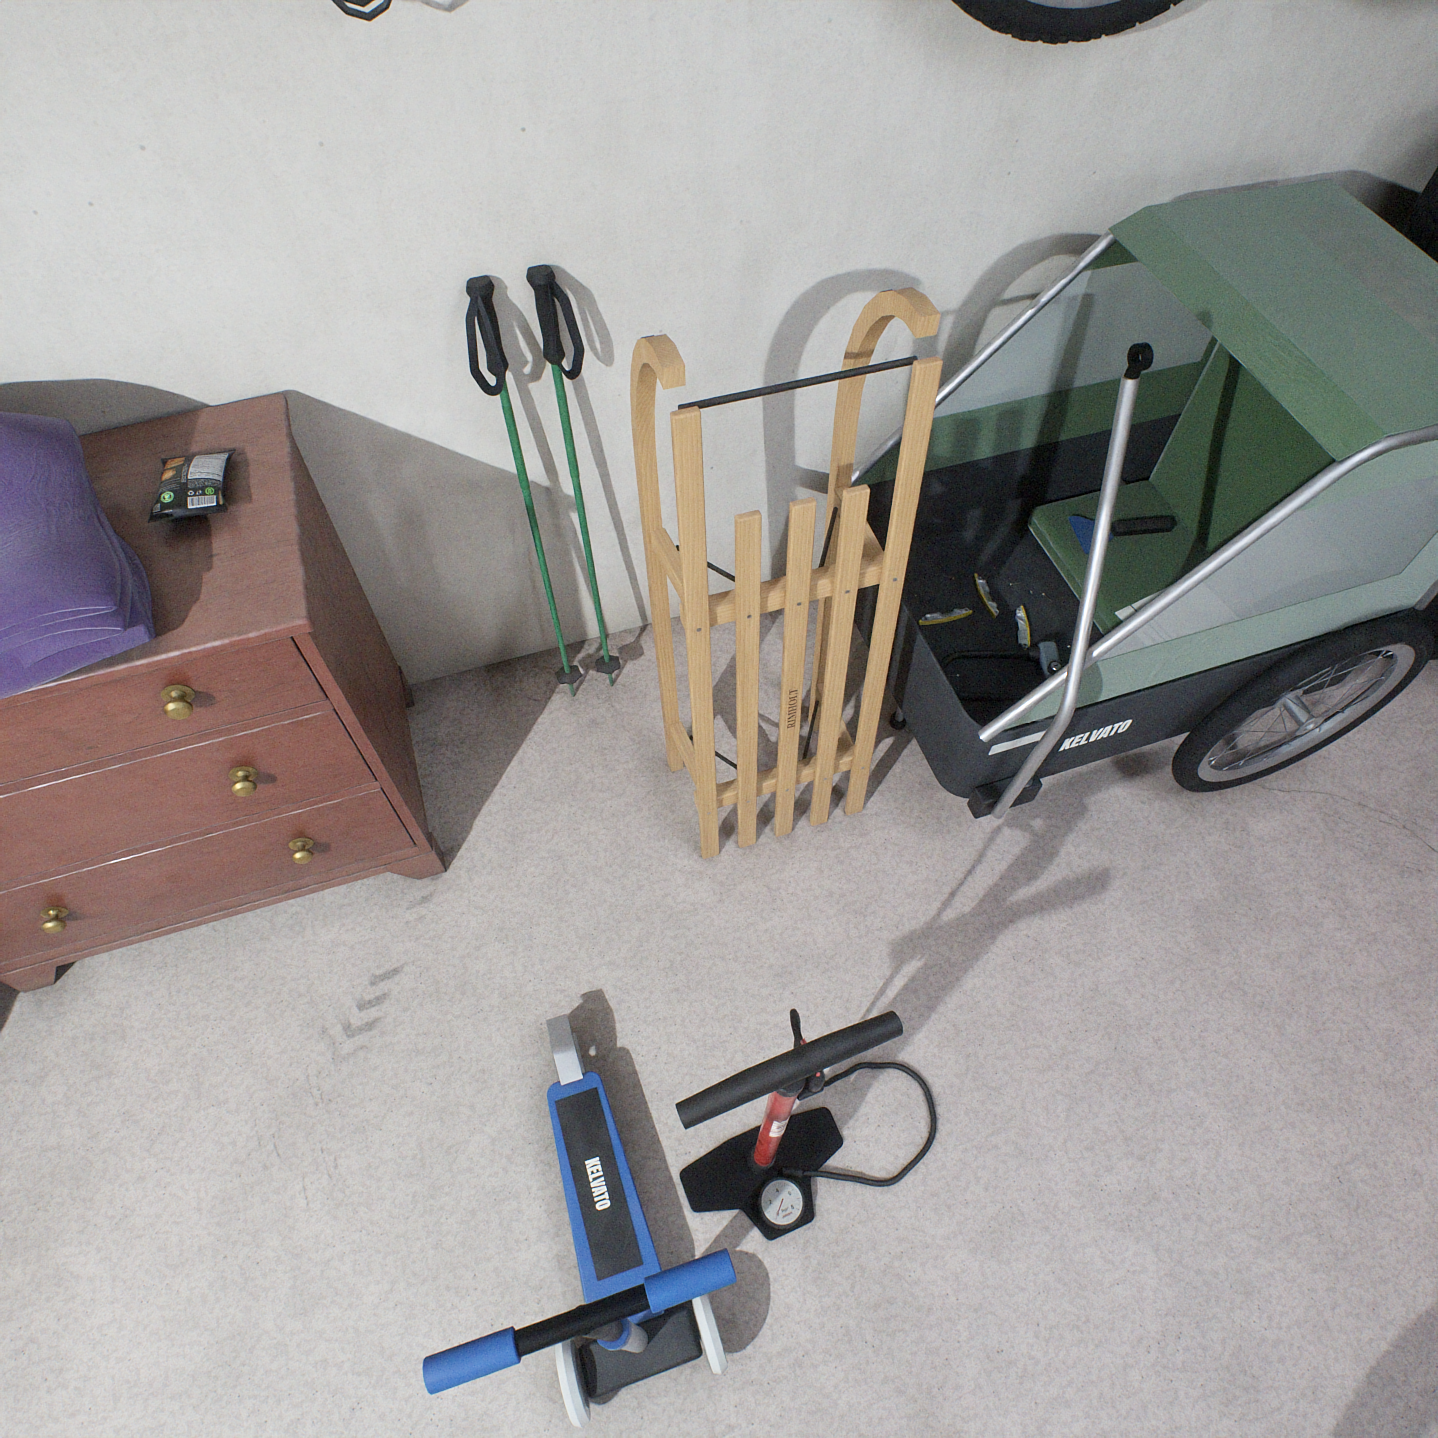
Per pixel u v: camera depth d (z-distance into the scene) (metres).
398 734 1.716
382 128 1.167
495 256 1.350
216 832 1.477
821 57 1.267
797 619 1.383
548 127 1.230
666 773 1.938
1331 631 1.686
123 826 1.389
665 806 1.897
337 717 1.350
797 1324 1.418
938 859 1.840
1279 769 1.919
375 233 1.268
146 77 1.041
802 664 1.468
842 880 1.815
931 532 1.999
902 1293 1.441
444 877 1.810
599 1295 1.375
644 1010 1.676
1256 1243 1.478
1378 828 1.883
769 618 2.160
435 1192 1.512
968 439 1.790
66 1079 1.596
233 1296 1.426
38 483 1.118
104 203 1.129
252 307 1.293
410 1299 1.429
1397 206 1.831
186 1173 1.519
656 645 1.654
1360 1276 1.451
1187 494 1.939
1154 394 1.856
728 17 1.190
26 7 0.955
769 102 1.295
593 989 1.696
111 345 1.270
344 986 1.693
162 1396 1.352
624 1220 1.429
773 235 1.465
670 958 1.728
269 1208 1.494
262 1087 1.595
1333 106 1.590
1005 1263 1.464
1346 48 1.503
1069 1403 1.363
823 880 1.814
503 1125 1.569
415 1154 1.542
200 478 1.236
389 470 1.588
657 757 1.959
